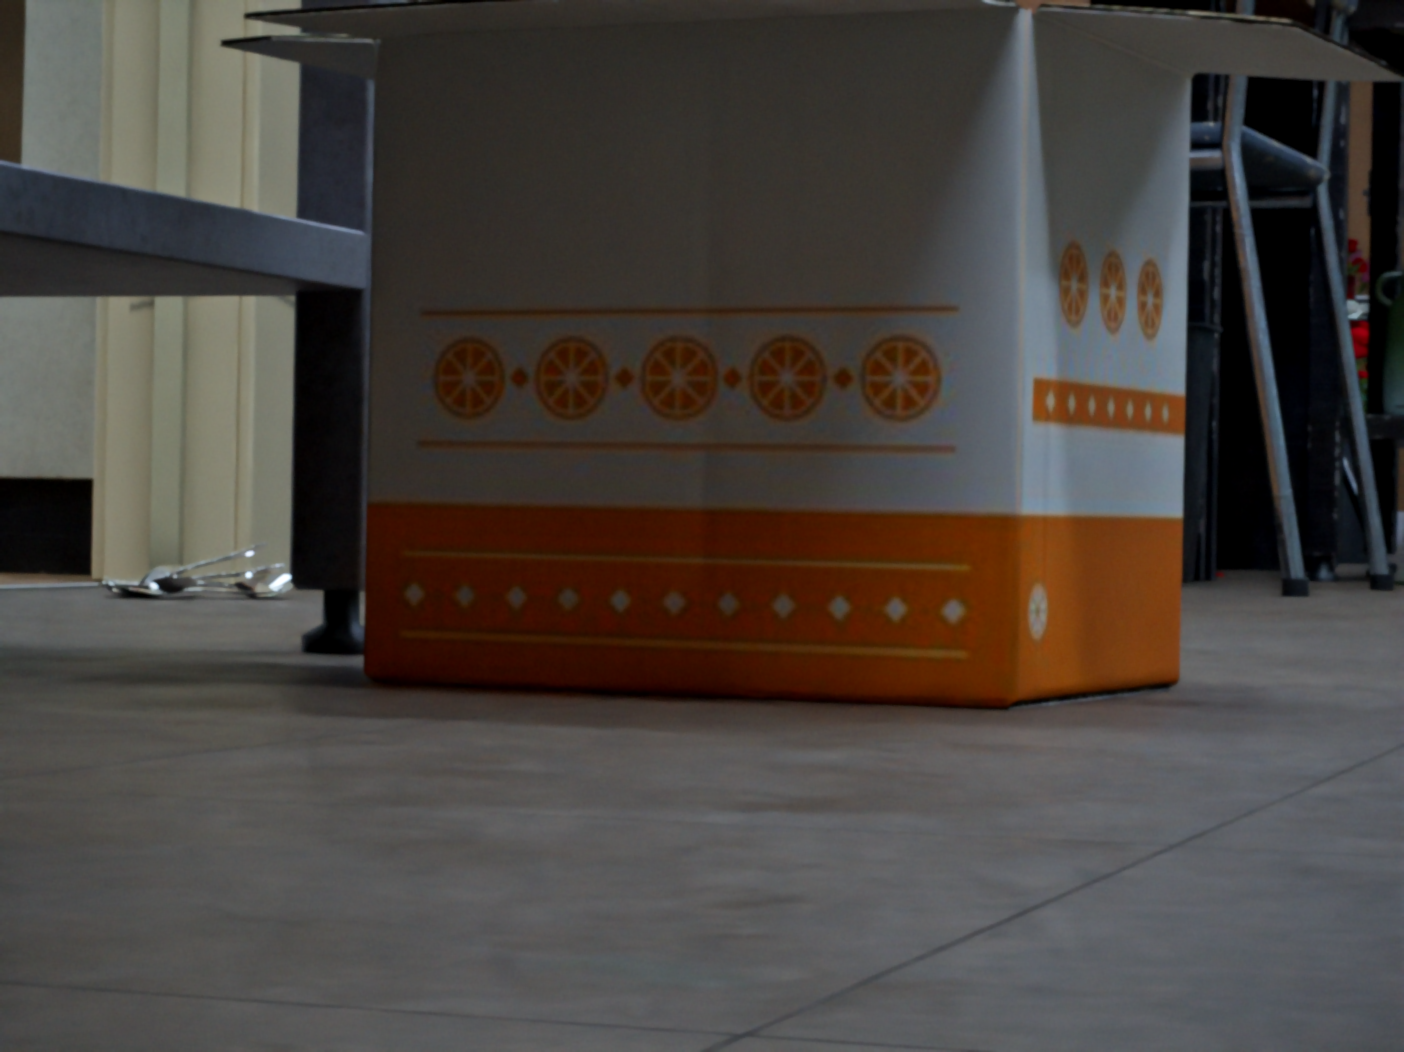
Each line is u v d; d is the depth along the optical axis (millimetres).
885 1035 479
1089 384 1351
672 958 557
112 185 1419
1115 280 1377
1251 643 2039
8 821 771
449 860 705
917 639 1303
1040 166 1299
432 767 955
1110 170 1370
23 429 3279
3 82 1644
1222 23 1266
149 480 2995
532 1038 471
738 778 936
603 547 1359
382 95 1404
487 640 1382
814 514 1321
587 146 1363
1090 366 1352
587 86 1364
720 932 593
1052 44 1309
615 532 1357
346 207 1656
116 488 3005
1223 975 549
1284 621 2501
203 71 2980
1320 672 1663
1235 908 644
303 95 1664
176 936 573
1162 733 1167
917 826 802
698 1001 509
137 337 2999
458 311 1388
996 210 1290
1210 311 4109
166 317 2978
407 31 1369
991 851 745
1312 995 527
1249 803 884
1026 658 1295
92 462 3255
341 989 514
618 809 832
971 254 1294
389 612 1401
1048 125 1307
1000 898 654
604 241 1360
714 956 561
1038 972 549
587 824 791
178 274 1557
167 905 617
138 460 2999
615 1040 470
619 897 644
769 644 1329
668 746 1058
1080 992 526
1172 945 586
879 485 1309
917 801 872
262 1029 474
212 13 2977
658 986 524
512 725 1145
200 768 935
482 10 1294
